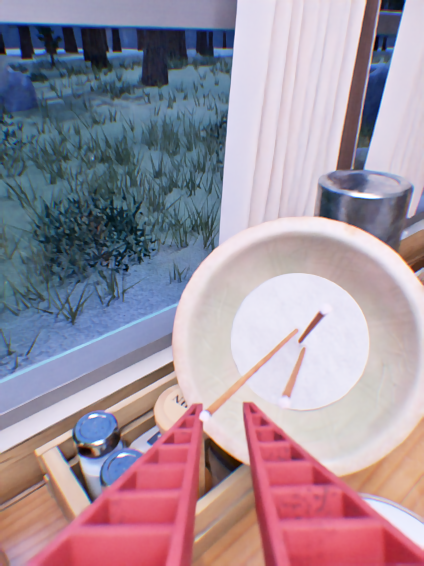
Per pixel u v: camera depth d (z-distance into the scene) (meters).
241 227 0.376
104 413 0.332
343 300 0.241
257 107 0.319
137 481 0.096
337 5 0.331
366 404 0.224
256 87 0.313
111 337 0.442
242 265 0.236
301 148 0.378
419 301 0.203
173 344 0.224
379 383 0.224
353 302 0.240
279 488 0.084
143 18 0.323
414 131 0.509
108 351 0.422
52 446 0.345
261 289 0.251
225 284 0.238
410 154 0.525
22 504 0.362
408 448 0.411
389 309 0.221
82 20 0.295
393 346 0.222
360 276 0.227
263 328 0.247
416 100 0.477
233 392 0.140
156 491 0.085
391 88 0.454
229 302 0.247
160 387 0.408
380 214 0.278
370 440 0.204
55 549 0.067
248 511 0.356
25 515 0.353
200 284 0.224
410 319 0.207
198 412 0.139
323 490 0.083
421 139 0.525
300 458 0.103
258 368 0.167
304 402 0.239
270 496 0.081
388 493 0.370
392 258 0.208
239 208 0.369
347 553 0.071
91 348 0.426
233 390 0.141
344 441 0.214
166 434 0.118
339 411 0.232
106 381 0.409
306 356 0.240
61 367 0.401
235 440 0.214
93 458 0.312
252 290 0.252
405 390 0.205
